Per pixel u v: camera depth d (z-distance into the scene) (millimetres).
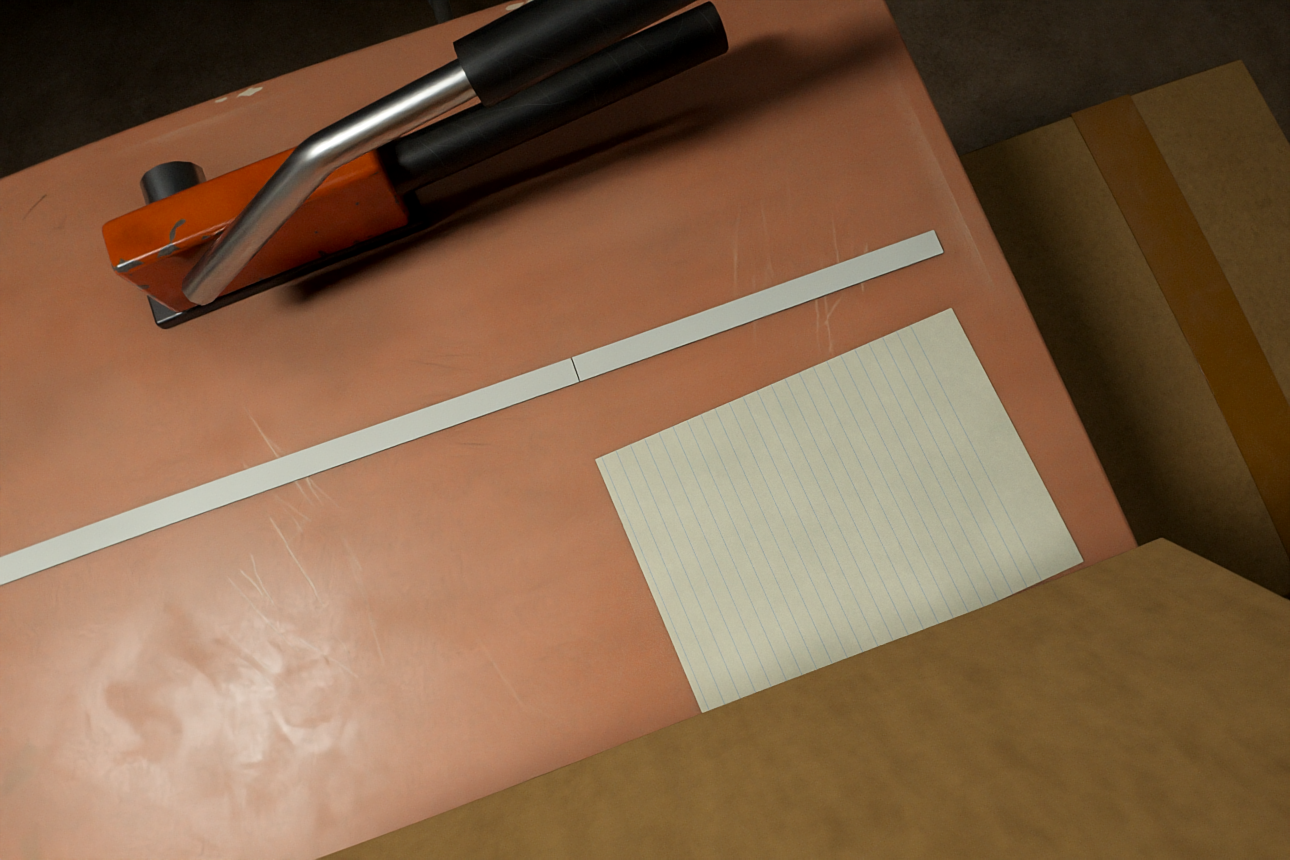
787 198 444
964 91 1336
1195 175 645
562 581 408
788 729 193
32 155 1321
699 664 399
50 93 1341
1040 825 147
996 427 420
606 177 446
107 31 1362
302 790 390
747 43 460
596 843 179
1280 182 644
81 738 394
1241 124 653
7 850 384
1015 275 630
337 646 402
